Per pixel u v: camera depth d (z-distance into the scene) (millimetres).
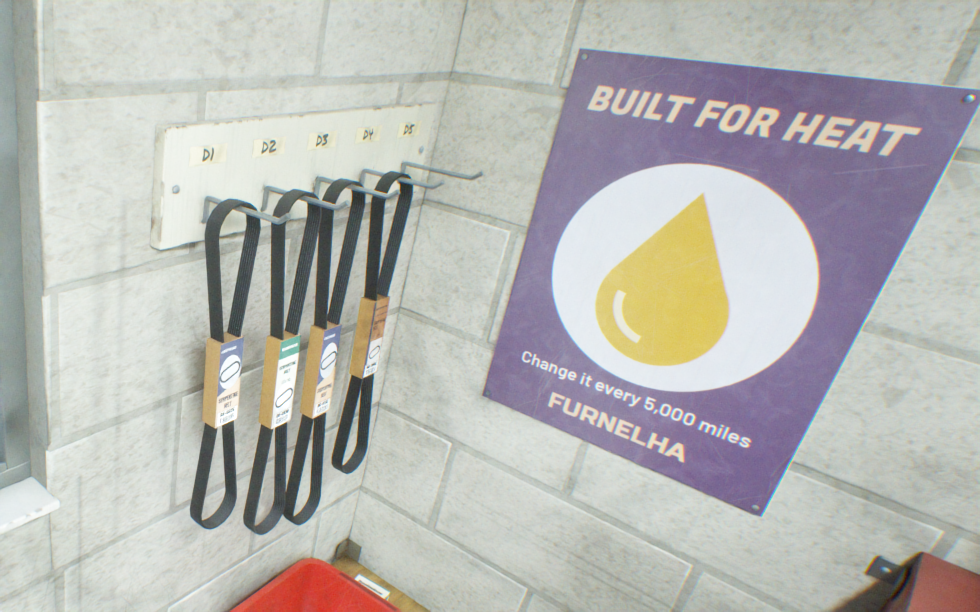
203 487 992
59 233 780
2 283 809
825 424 943
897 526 918
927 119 800
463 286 1257
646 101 986
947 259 822
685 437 1063
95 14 710
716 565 1084
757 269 947
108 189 802
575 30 1030
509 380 1237
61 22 689
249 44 860
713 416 1029
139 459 1020
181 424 1055
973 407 839
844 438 932
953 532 882
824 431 945
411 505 1467
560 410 1187
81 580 1037
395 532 1517
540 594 1312
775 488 998
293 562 1478
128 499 1038
